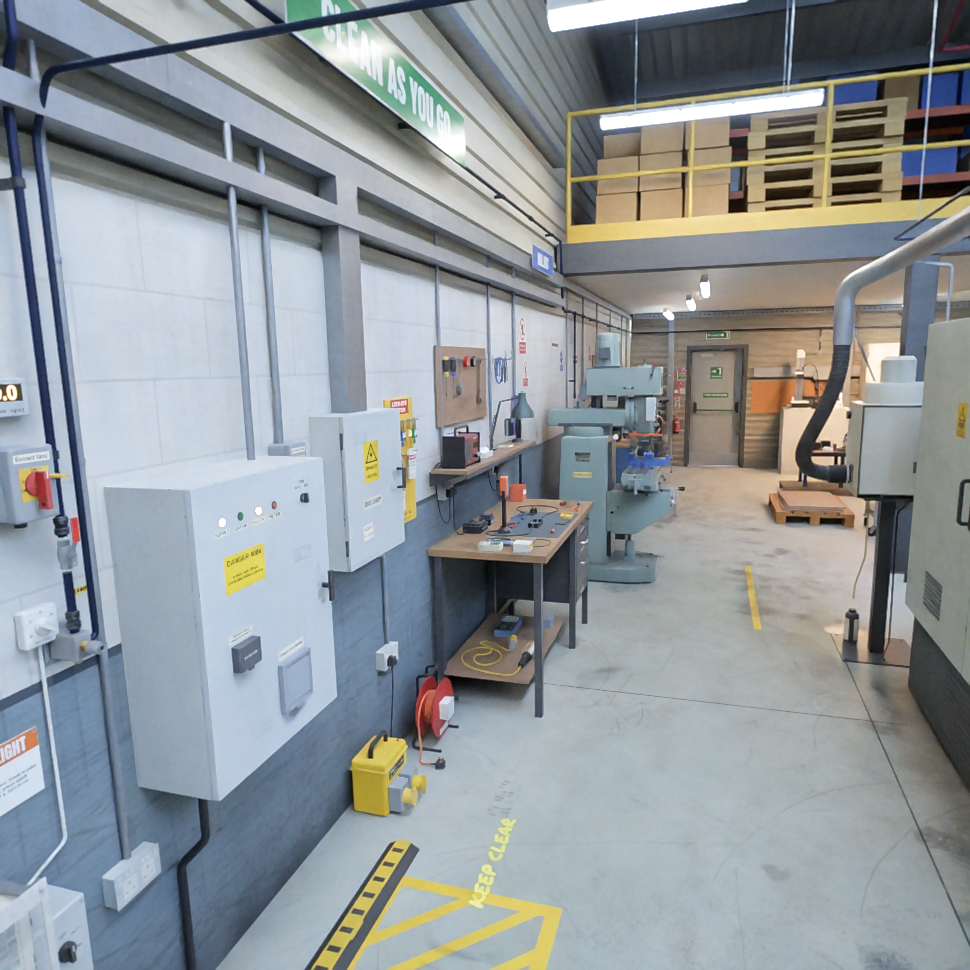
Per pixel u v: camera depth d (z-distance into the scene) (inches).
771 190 246.39
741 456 482.81
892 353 424.10
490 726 143.75
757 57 354.63
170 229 75.40
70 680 65.36
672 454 497.31
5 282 58.10
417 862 104.72
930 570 135.79
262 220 89.46
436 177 148.50
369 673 123.98
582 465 235.77
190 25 78.73
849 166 238.82
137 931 74.29
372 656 124.88
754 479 435.79
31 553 61.16
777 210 256.29
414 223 136.62
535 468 236.84
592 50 319.08
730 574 242.99
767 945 88.72
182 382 77.88
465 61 161.86
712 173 247.24
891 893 96.95
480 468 149.70
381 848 107.91
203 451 81.48
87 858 67.87
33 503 57.49
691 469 480.83
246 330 88.21
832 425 437.66
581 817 114.40
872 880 99.43
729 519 327.23
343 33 100.55
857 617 180.04
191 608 67.54
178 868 78.78
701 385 489.23
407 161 134.48
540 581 141.67
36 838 62.55
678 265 245.13
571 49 274.90
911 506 173.65
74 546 61.18
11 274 58.57
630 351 493.20
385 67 113.38
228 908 88.67
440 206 140.33
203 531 67.21
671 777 124.95
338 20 48.57
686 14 314.55
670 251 245.11
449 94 152.81
